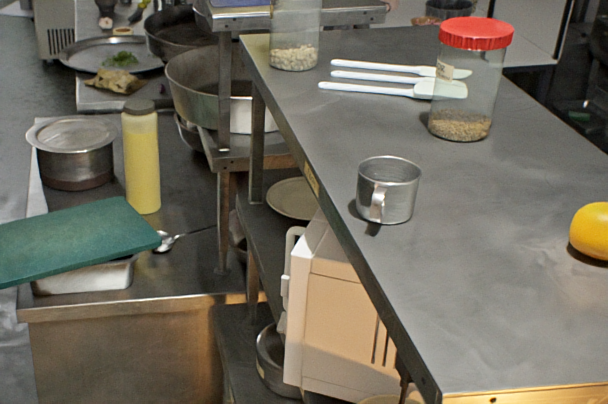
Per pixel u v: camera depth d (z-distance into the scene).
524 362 0.846
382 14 1.970
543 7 4.286
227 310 2.198
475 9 4.903
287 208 1.917
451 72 1.256
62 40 6.291
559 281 0.971
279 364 1.876
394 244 1.043
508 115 1.392
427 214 1.108
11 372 3.329
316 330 1.296
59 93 5.953
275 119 1.476
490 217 1.100
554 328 0.894
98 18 4.363
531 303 0.934
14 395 3.213
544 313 0.917
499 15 4.741
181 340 2.346
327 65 1.615
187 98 2.241
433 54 1.661
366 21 1.974
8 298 3.770
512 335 0.884
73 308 2.228
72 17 6.214
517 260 1.010
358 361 1.293
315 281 1.251
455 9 4.831
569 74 4.634
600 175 1.200
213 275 2.343
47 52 6.324
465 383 0.819
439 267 0.997
